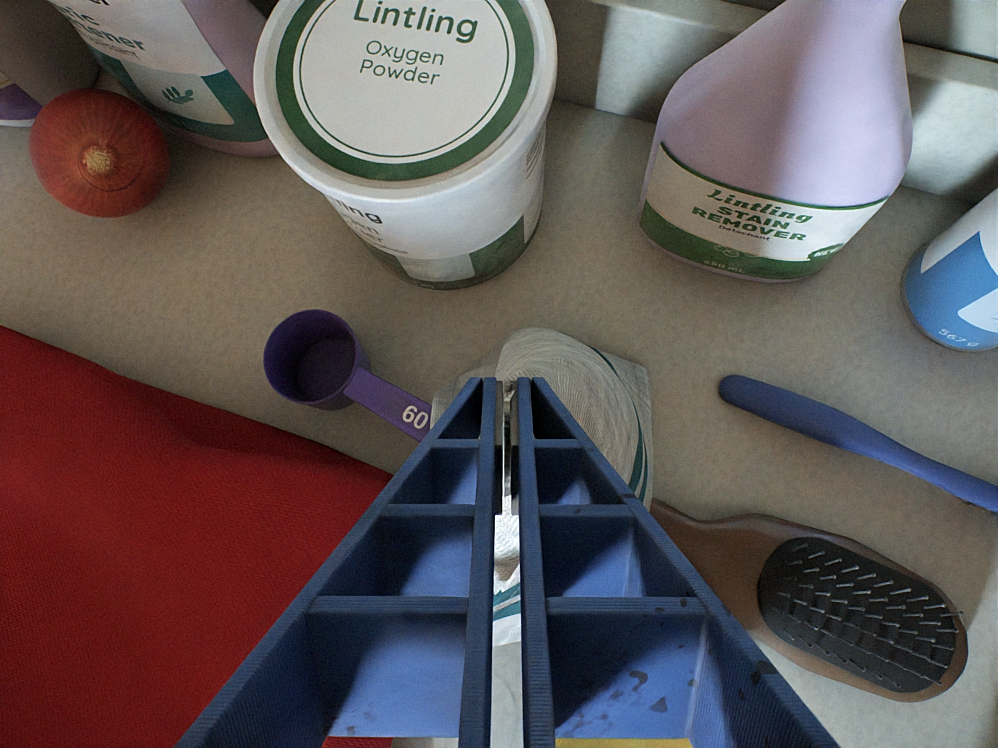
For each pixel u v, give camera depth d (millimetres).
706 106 291
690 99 297
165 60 360
